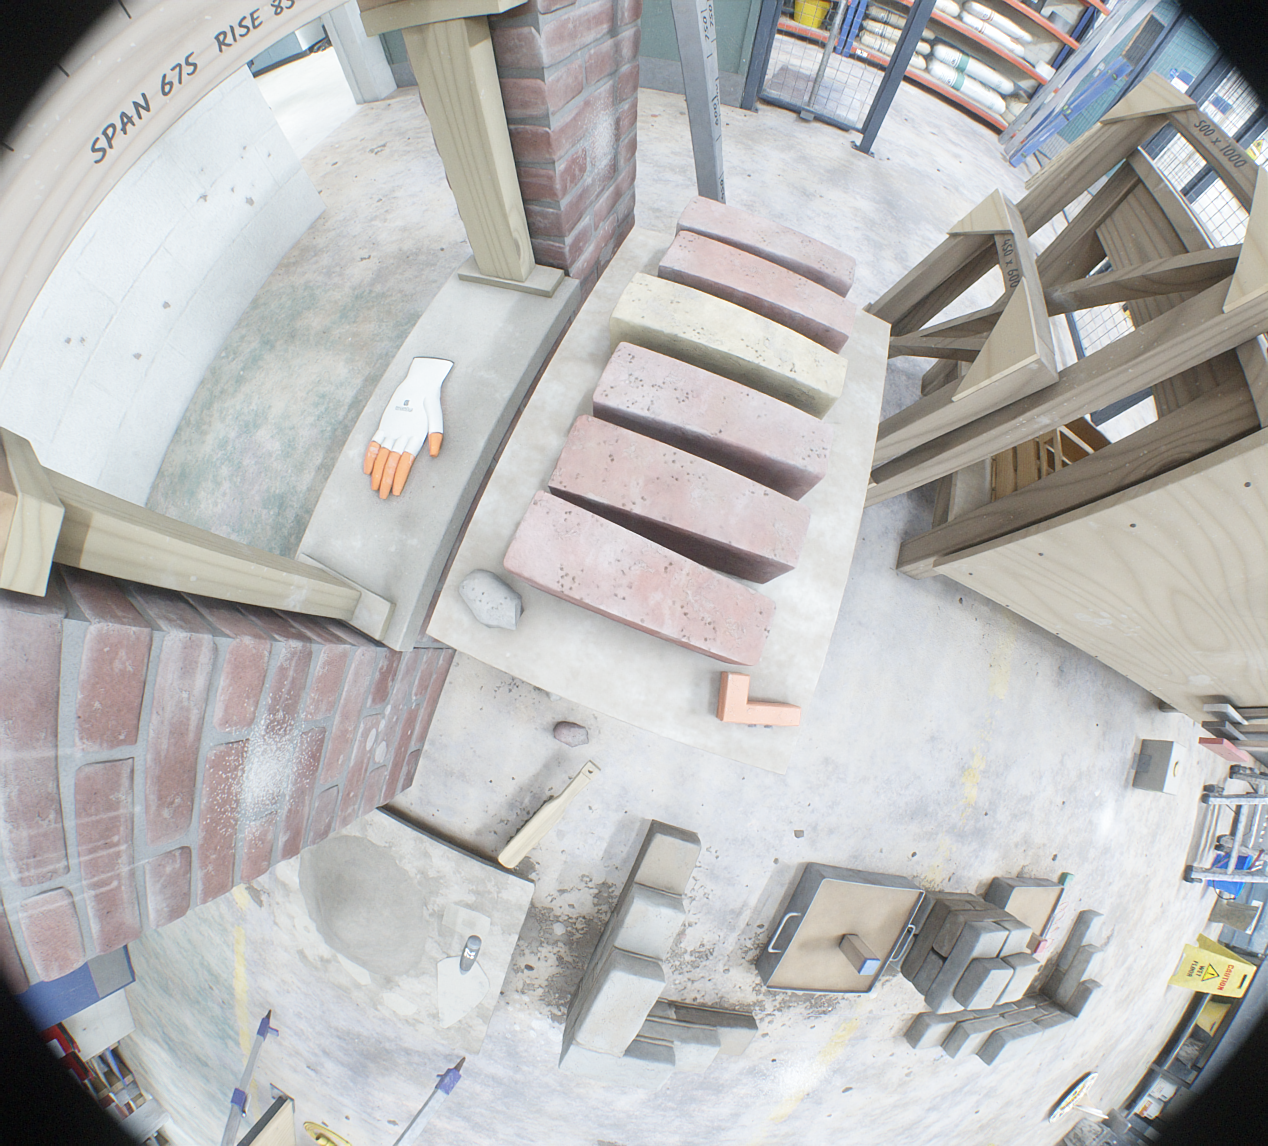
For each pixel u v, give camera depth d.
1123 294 0.285
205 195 0.623
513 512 0.455
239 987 0.600
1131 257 0.296
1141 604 0.447
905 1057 0.660
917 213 1.212
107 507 0.173
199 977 0.572
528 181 0.504
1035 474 0.629
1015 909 0.699
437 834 0.787
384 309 1.019
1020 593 0.657
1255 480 0.148
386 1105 0.556
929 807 0.831
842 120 1.263
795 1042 0.694
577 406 0.480
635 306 0.392
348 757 0.529
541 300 0.686
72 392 0.476
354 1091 0.555
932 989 0.551
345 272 1.051
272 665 0.342
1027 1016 0.562
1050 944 0.724
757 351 0.388
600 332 0.500
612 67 0.419
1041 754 0.857
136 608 0.194
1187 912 0.660
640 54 1.140
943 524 0.779
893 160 1.295
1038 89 1.162
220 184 0.649
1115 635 0.584
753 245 0.419
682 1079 0.664
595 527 0.350
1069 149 1.031
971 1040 0.546
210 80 0.081
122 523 0.178
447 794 0.807
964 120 1.568
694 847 0.742
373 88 1.243
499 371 0.656
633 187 0.758
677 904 0.677
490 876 0.704
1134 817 0.806
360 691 0.526
